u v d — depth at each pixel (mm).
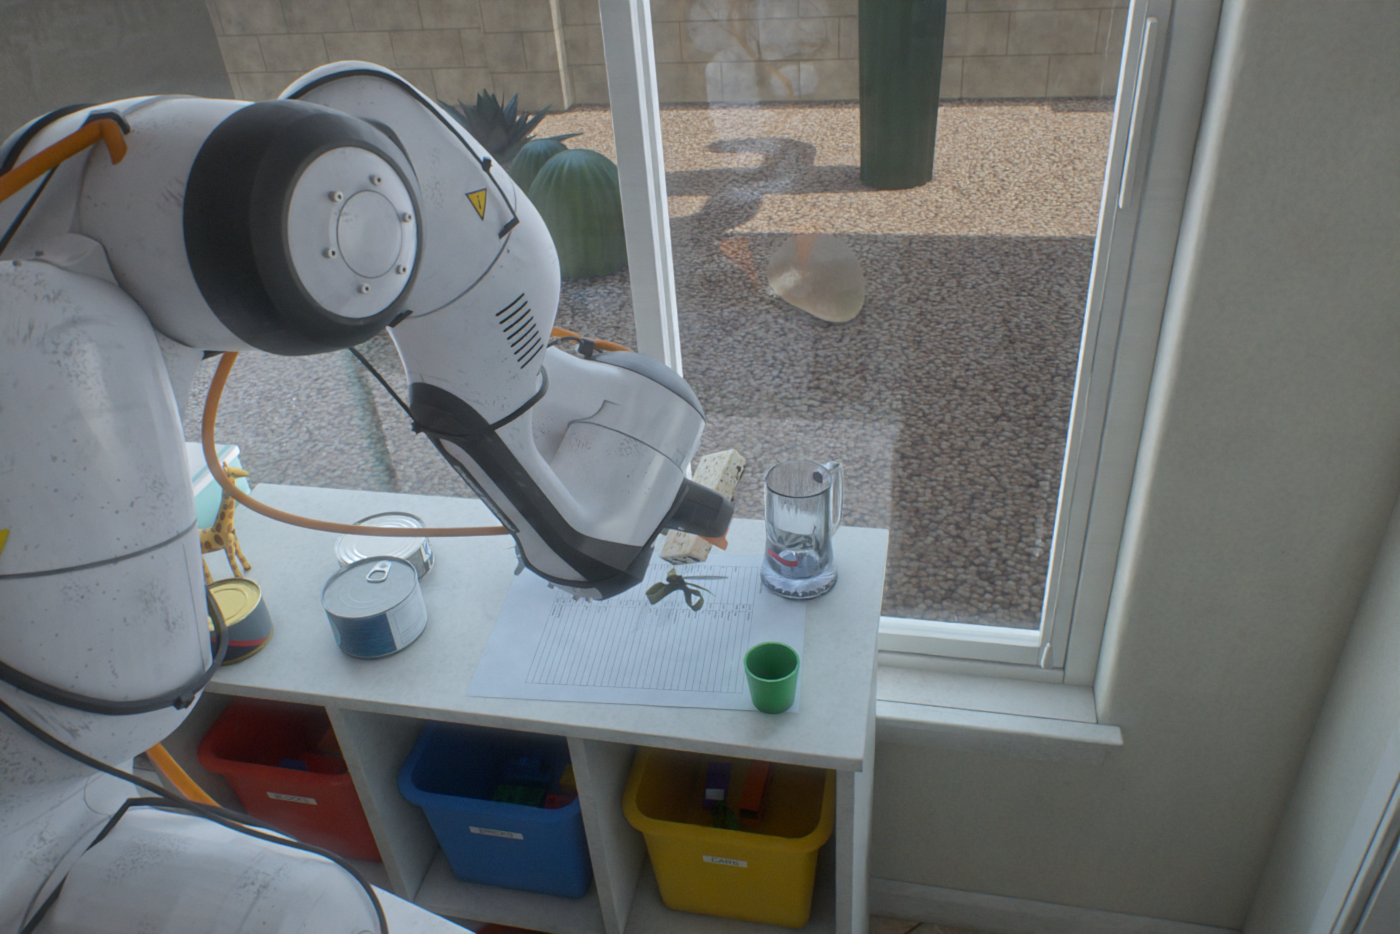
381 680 1113
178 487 442
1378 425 1096
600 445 773
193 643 456
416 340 610
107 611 415
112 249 432
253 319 421
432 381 630
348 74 518
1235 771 1400
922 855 1632
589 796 1112
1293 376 1087
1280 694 1314
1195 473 1171
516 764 1421
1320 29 912
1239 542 1208
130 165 426
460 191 552
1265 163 981
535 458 682
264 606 1170
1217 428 1136
